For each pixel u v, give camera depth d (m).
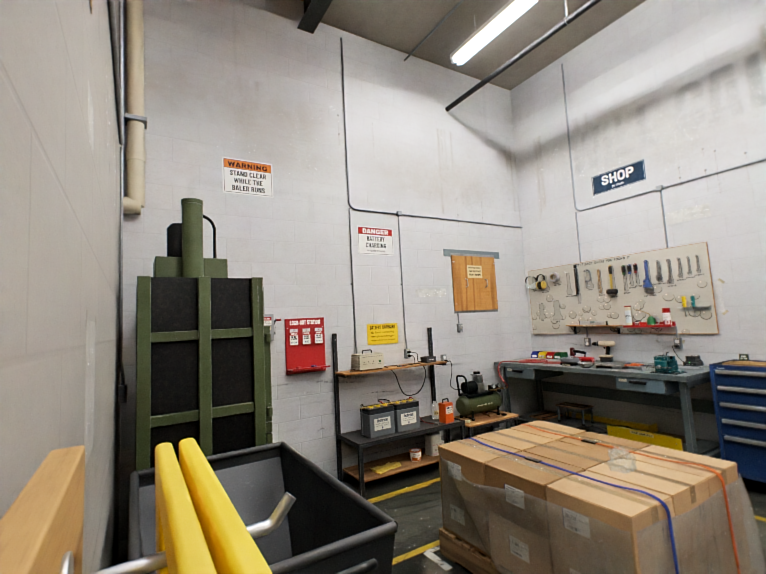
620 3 4.213
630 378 3.589
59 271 0.500
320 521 1.674
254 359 2.310
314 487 1.758
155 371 2.102
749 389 3.096
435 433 4.037
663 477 1.948
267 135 3.805
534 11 4.246
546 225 5.175
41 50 0.408
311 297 3.858
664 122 4.042
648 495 1.740
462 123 5.143
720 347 3.654
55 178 0.475
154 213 3.254
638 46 4.255
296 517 1.897
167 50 3.437
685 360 3.881
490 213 5.233
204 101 3.546
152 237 3.228
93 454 0.951
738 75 3.562
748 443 3.101
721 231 3.650
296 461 1.967
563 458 2.260
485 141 5.327
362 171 4.301
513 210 5.467
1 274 0.282
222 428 2.235
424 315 4.519
